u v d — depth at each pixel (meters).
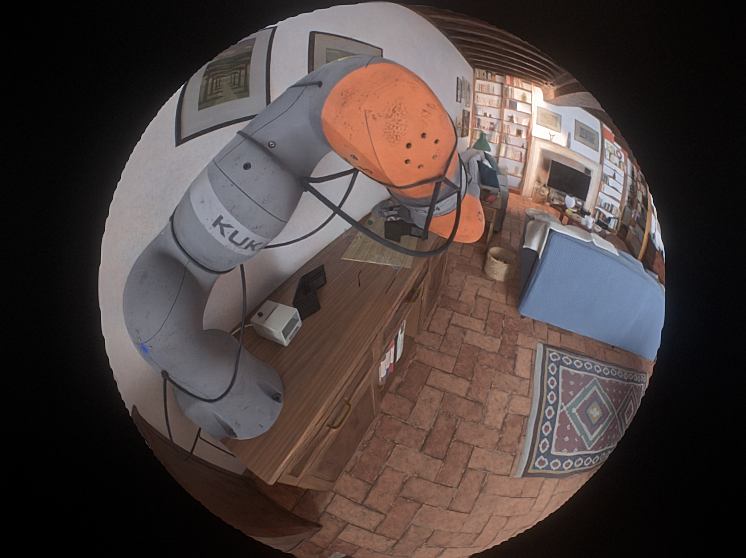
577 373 1.311
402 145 0.184
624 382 1.095
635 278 0.978
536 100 2.902
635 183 2.255
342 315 0.754
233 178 0.195
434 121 0.176
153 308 0.212
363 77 0.158
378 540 0.655
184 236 0.211
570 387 1.239
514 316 1.792
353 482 0.941
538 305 1.568
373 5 0.470
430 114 0.171
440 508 0.805
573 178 3.310
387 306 0.783
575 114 2.548
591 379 1.241
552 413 1.127
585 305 1.349
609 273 1.119
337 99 0.171
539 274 1.438
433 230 0.594
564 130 2.978
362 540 0.652
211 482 0.422
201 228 0.202
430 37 1.189
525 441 1.032
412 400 1.314
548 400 1.204
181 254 0.270
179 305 0.254
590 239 1.139
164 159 0.321
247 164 0.197
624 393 1.011
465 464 0.992
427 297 1.376
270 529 0.341
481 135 1.650
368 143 0.184
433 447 1.088
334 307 0.780
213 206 0.196
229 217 0.207
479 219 0.511
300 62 0.525
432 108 0.169
